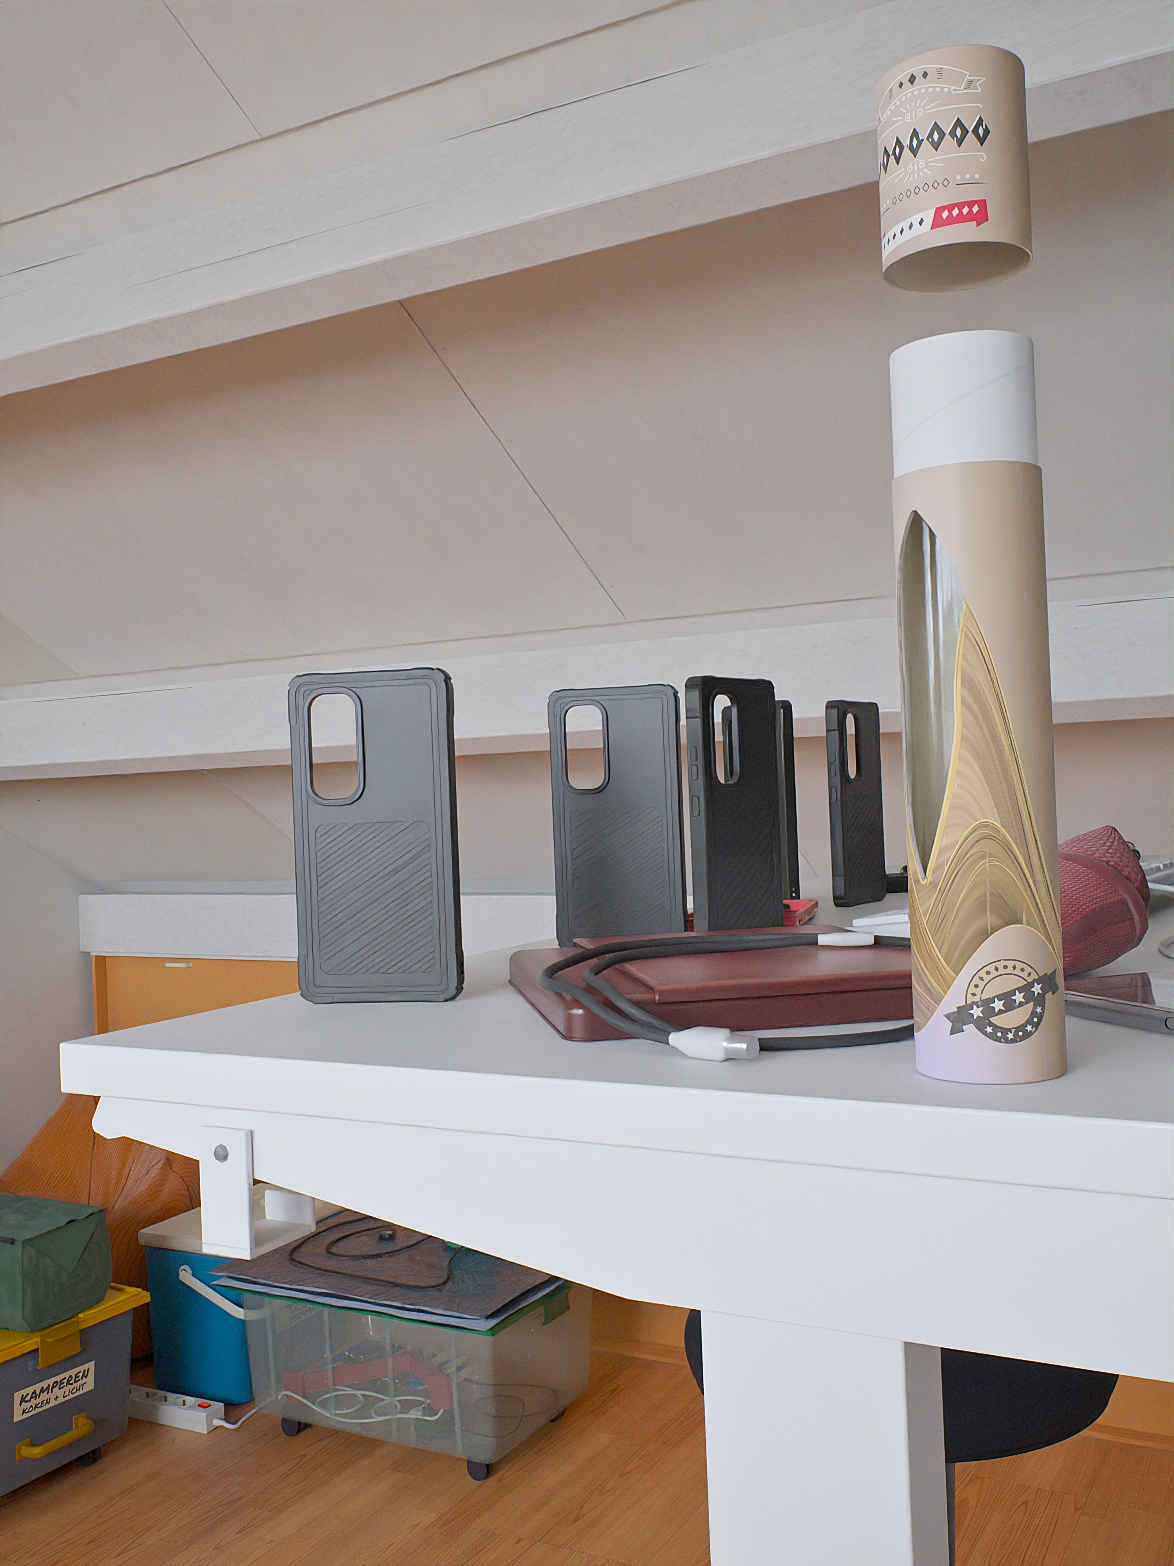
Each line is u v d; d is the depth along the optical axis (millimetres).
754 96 1349
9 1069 3725
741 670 2214
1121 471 1771
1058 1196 436
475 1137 537
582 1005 586
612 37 1422
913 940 498
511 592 2289
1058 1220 436
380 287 1541
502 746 2405
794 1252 477
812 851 2844
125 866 3787
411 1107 544
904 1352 468
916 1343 479
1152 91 1165
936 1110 448
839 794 1150
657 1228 501
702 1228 493
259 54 1520
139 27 1524
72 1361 2601
